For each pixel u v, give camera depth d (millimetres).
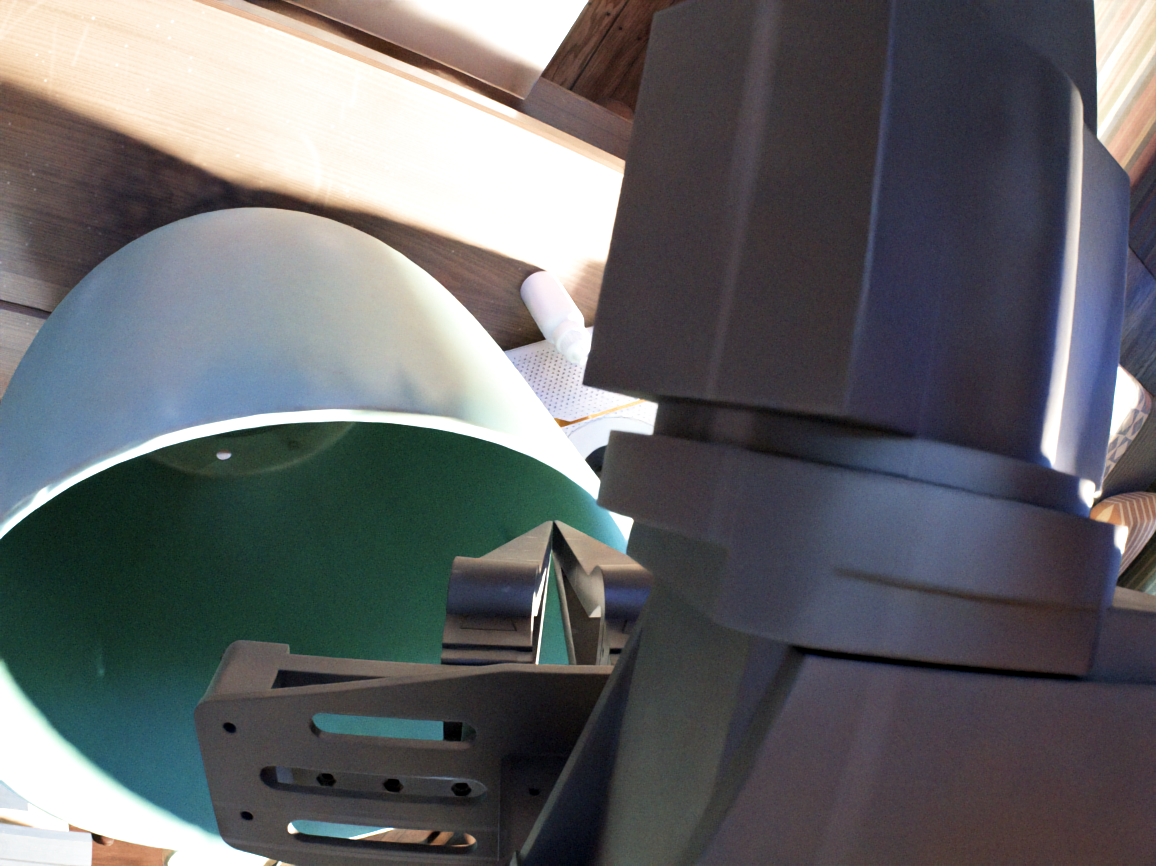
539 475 447
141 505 505
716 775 58
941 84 54
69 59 355
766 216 58
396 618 517
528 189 505
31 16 333
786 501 55
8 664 350
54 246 414
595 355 71
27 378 299
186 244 340
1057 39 72
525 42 591
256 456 549
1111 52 1597
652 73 71
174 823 398
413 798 169
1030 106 60
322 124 433
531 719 162
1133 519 1858
